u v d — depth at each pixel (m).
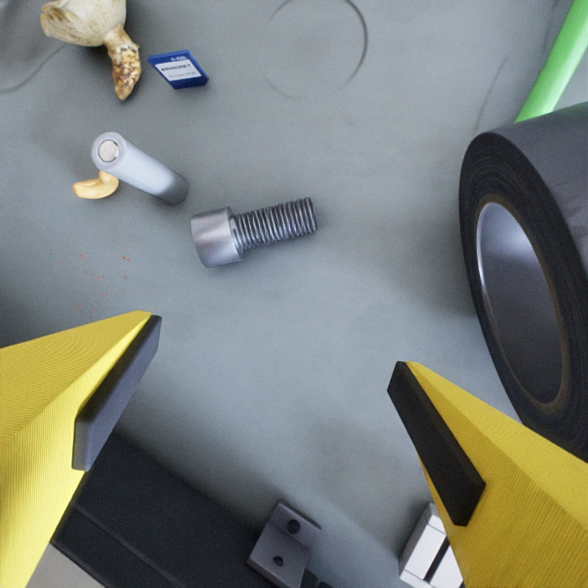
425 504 0.226
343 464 0.235
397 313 0.229
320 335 0.238
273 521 0.238
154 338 0.072
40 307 0.276
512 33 0.218
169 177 0.232
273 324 0.244
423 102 0.227
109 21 0.235
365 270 0.233
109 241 0.266
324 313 0.238
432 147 0.226
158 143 0.259
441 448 0.059
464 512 0.052
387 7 0.231
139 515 0.199
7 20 0.283
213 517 0.224
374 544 0.231
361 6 0.234
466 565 0.052
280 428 0.243
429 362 0.226
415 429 0.067
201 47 0.254
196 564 0.189
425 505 0.226
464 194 0.187
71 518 0.178
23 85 0.280
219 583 0.186
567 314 0.114
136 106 0.263
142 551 0.181
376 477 0.231
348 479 0.234
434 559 0.219
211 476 0.251
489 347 0.211
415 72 0.228
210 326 0.252
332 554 0.236
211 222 0.220
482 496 0.051
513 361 0.184
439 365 0.225
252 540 0.223
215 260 0.227
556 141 0.116
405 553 0.222
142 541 0.186
